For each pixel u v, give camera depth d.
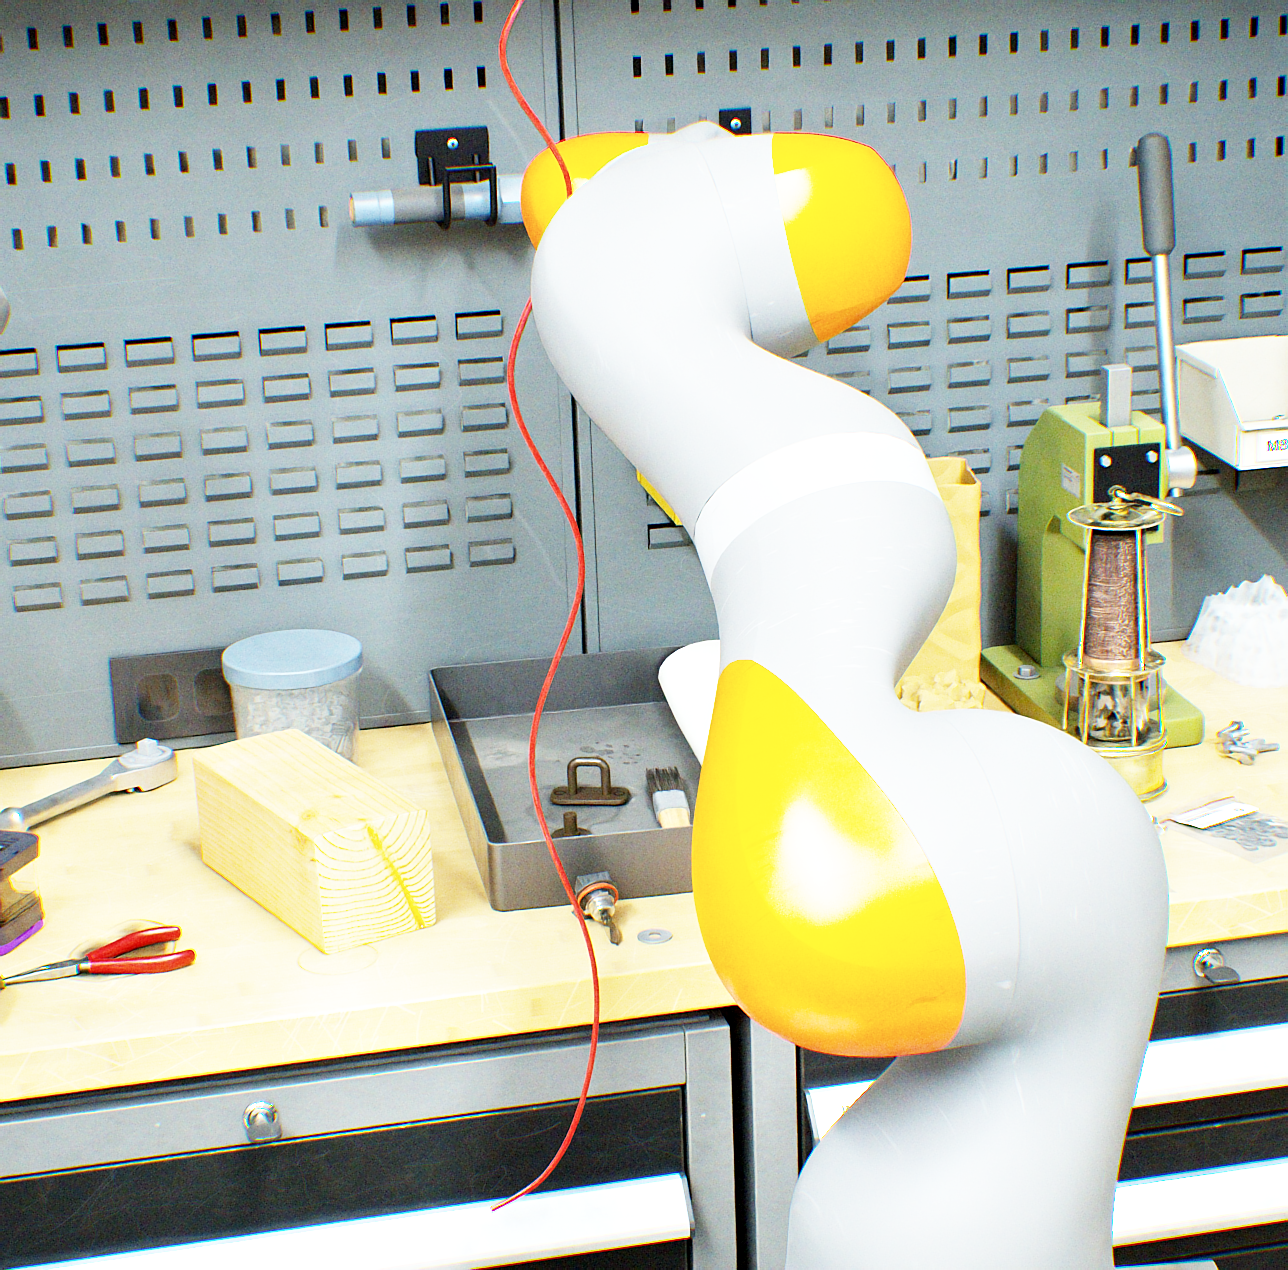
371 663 2.466
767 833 1.474
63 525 2.372
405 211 2.302
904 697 2.338
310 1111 2.002
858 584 1.554
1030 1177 1.524
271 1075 2.000
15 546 2.362
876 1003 1.461
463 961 2.037
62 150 2.284
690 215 1.686
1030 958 1.472
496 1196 2.055
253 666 2.336
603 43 2.355
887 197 1.722
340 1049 1.979
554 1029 2.049
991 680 2.519
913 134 2.435
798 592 1.555
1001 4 2.419
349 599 2.445
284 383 2.372
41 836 2.282
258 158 2.320
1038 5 2.427
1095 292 2.514
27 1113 1.966
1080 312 2.511
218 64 2.291
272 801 2.089
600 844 2.111
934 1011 1.471
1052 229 2.488
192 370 2.358
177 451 2.369
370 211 2.296
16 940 2.081
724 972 1.497
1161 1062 2.127
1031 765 1.488
